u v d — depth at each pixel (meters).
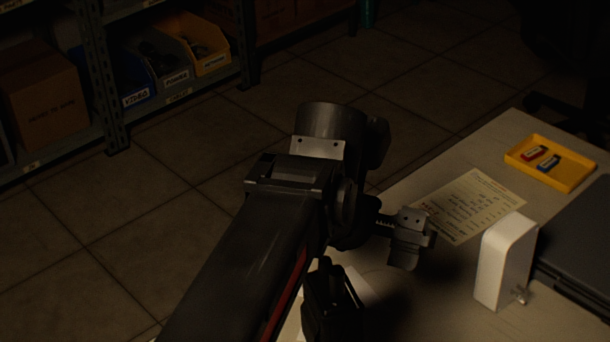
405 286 0.926
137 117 2.496
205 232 2.155
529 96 2.525
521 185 1.070
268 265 0.447
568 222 0.954
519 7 2.119
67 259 2.094
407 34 3.073
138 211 2.250
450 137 2.461
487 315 0.877
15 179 2.422
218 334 0.393
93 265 2.068
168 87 2.571
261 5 2.707
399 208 1.047
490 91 2.679
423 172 1.109
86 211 2.264
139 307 1.930
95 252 2.112
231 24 2.815
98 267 2.061
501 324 0.864
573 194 1.046
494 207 1.034
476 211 1.030
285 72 2.872
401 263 0.710
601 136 2.416
